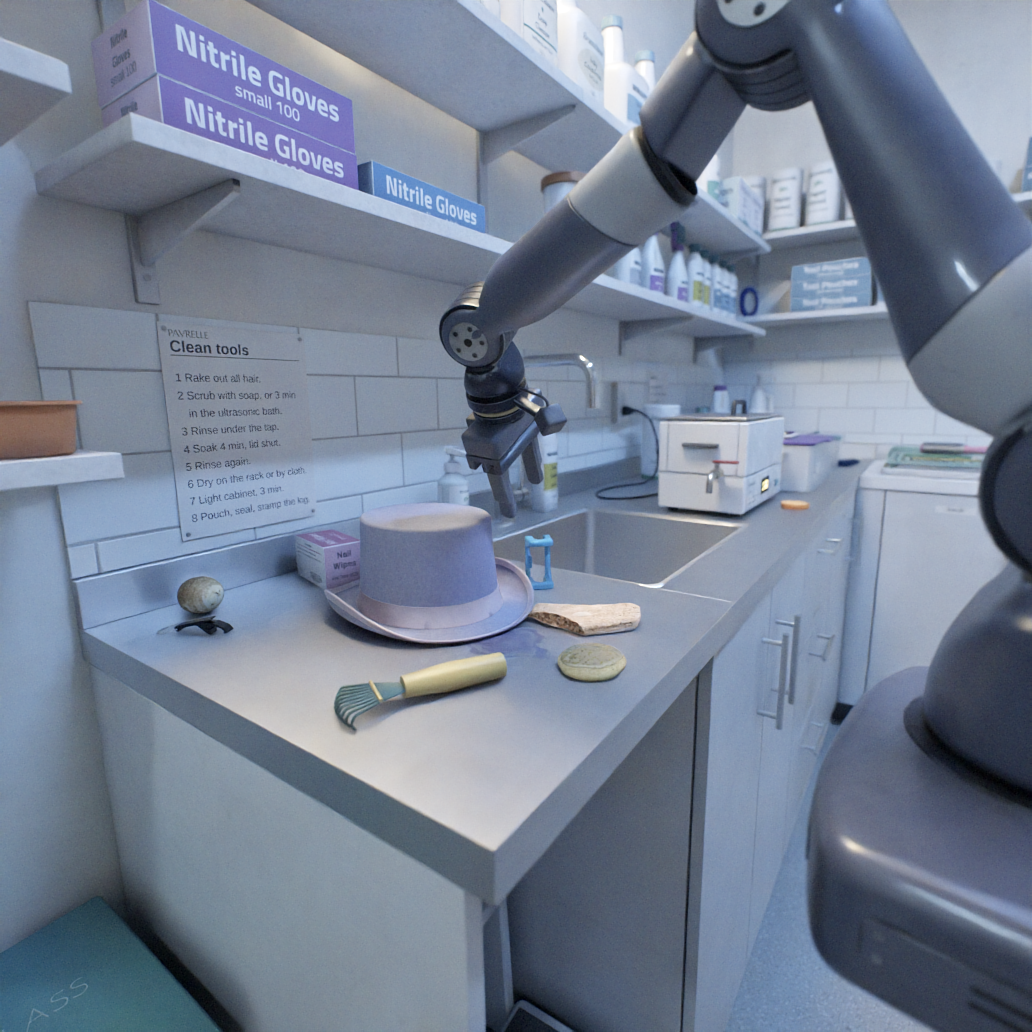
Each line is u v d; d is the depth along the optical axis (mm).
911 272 345
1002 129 2002
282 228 757
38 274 641
